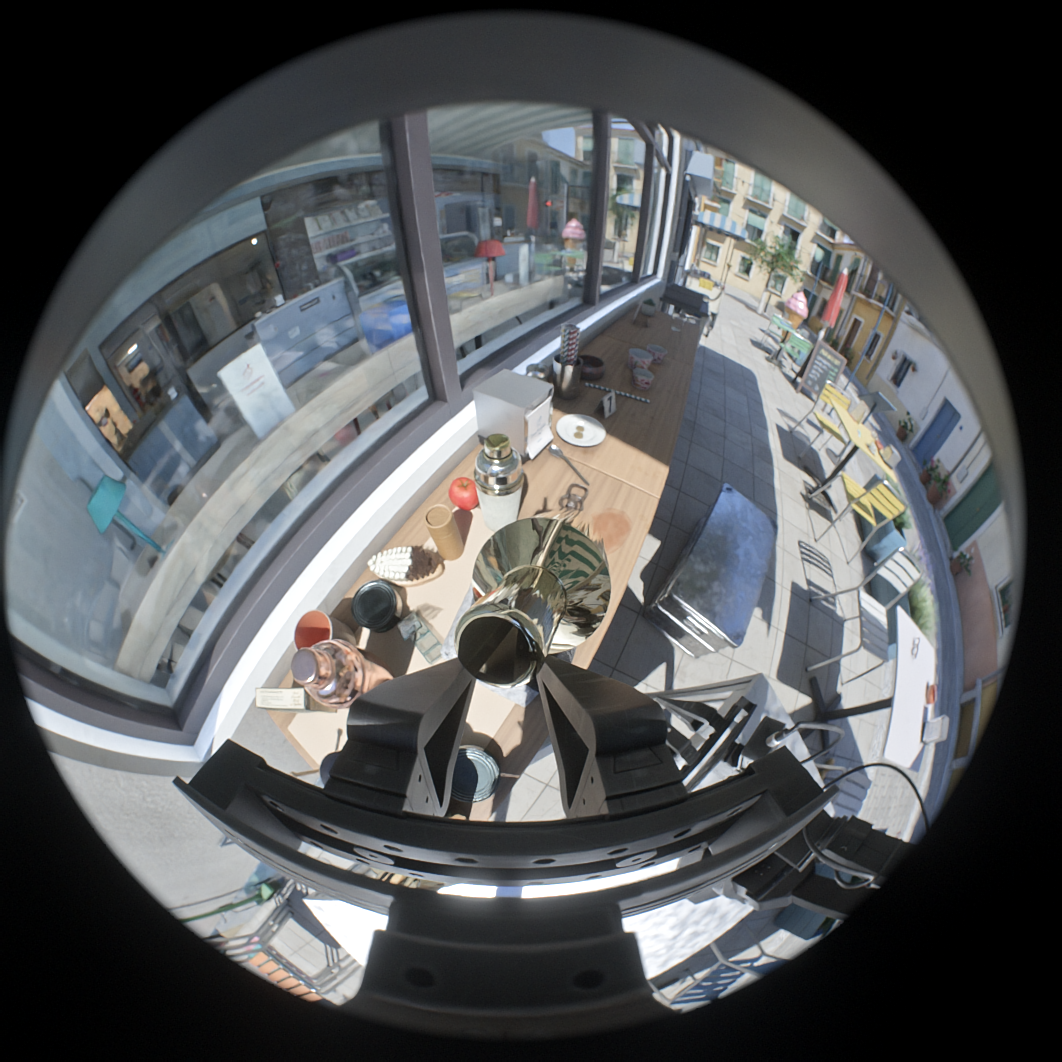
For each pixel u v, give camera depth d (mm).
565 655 364
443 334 515
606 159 485
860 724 684
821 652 1066
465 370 730
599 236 814
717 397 2440
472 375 712
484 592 169
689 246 3843
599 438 660
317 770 272
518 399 523
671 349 1021
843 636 1076
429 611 466
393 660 420
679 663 1196
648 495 586
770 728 147
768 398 2572
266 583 406
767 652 1149
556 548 154
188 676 275
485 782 299
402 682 79
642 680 1170
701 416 2228
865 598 814
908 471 2145
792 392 2798
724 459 1930
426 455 620
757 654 1154
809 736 806
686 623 1086
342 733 348
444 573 503
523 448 591
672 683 1147
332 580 464
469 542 535
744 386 2660
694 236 3589
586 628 158
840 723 764
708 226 2549
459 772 306
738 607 983
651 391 810
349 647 300
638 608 1363
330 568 477
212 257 1431
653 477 613
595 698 71
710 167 815
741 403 2426
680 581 1064
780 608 1273
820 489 1575
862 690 815
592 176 555
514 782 320
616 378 846
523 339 841
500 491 436
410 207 277
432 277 406
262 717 357
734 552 1122
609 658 1240
